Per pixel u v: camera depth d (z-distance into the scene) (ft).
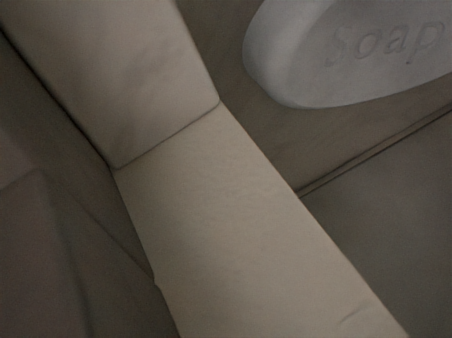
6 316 0.173
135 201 0.358
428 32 0.571
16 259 0.187
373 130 0.794
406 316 0.659
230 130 0.348
